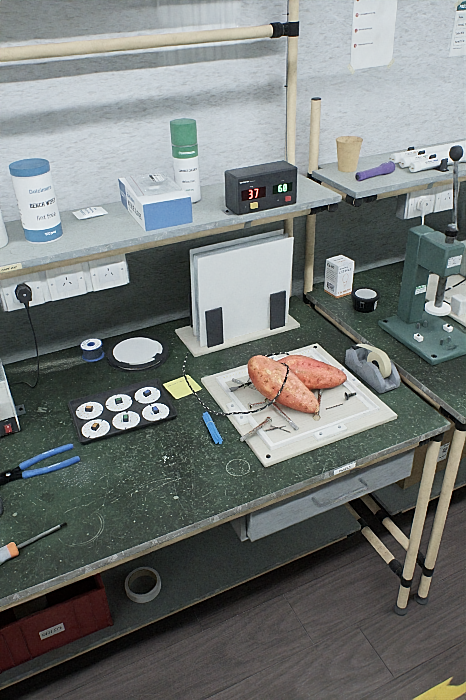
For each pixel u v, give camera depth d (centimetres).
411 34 177.1
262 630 179.5
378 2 167.6
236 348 171.0
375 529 209.3
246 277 163.2
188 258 181.5
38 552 114.4
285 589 190.8
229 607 186.1
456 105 197.0
